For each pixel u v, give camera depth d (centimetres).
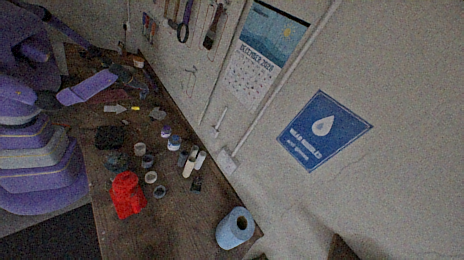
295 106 57.7
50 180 106.9
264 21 60.2
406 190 40.2
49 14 96.2
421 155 37.3
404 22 35.6
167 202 79.0
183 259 65.4
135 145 88.2
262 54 63.4
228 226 66.5
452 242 36.2
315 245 61.8
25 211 105.9
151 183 82.5
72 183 120.9
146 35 137.4
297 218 65.7
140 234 65.4
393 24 36.8
